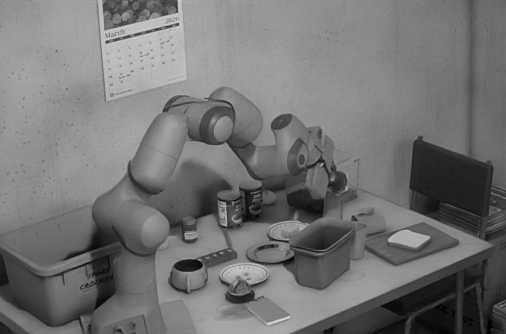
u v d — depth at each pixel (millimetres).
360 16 4571
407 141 4889
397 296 3786
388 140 4825
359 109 4690
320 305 3699
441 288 4393
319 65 4515
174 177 4258
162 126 3412
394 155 4866
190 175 4297
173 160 3423
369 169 4804
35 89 3847
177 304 3706
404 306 4297
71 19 3858
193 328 3571
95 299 3696
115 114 4049
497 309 4768
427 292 4361
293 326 3592
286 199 4413
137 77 4057
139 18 4002
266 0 4294
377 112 4750
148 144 3410
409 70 4794
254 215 4267
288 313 3643
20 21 3753
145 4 4001
